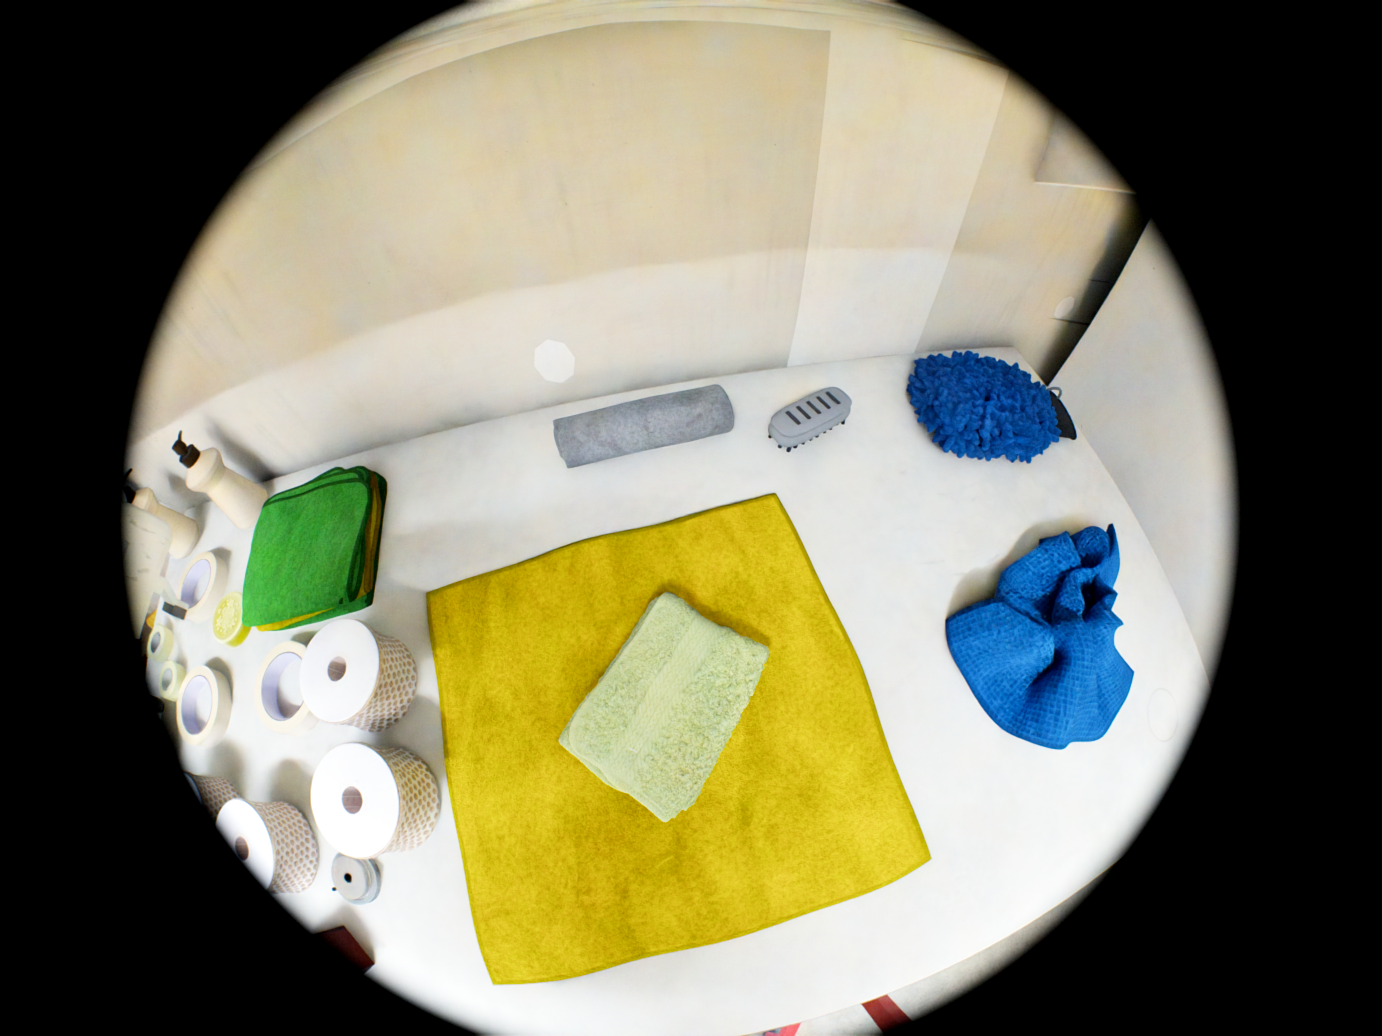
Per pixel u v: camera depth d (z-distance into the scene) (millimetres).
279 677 396
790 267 472
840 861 305
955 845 303
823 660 397
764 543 462
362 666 343
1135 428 483
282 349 395
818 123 328
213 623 409
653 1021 239
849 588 437
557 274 428
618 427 491
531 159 321
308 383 446
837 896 290
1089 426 575
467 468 536
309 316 377
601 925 285
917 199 405
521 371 526
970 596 423
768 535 466
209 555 457
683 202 387
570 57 250
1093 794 301
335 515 456
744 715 377
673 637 386
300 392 452
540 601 439
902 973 246
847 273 487
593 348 522
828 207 409
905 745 355
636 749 344
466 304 430
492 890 298
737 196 389
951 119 319
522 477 524
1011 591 386
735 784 347
